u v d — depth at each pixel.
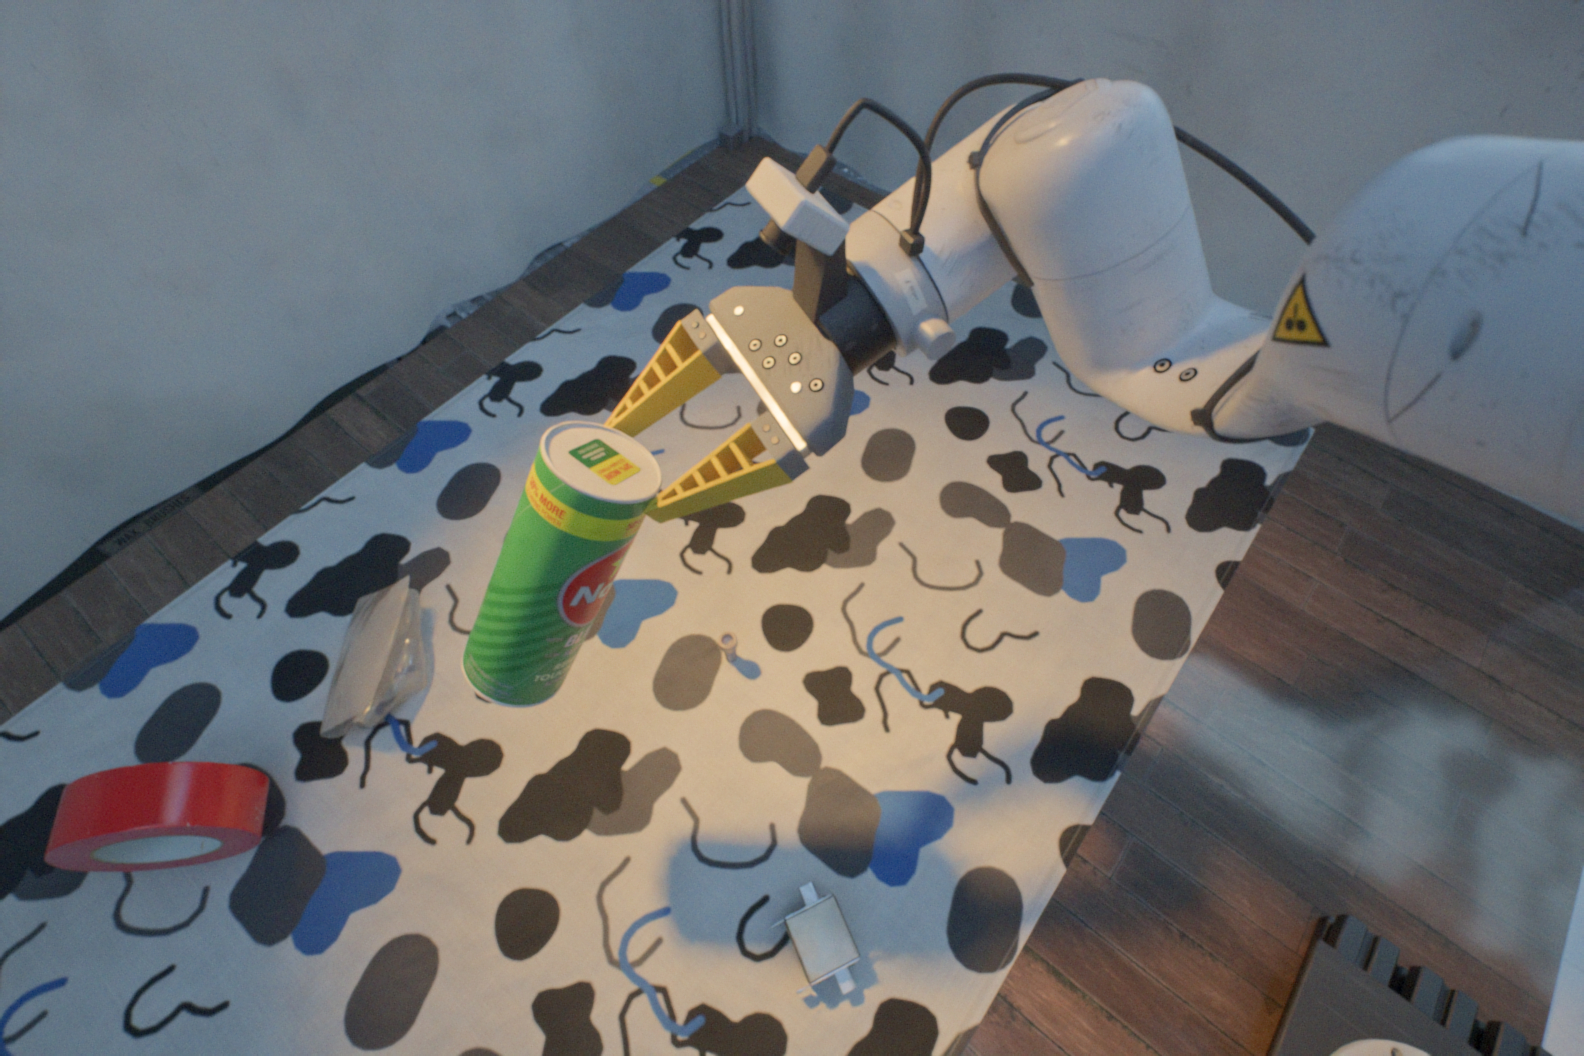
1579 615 0.763
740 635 0.751
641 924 0.616
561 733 0.699
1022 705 0.713
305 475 0.856
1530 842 0.650
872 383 0.928
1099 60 0.834
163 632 0.753
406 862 0.641
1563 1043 0.577
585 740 0.696
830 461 0.865
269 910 0.622
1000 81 0.342
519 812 0.663
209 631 0.754
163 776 0.562
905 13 0.928
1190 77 0.780
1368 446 0.876
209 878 0.635
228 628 0.756
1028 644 0.746
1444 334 0.182
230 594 0.776
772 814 0.661
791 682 0.725
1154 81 0.812
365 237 0.846
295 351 0.859
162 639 0.749
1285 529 0.817
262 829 0.623
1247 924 0.617
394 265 0.900
